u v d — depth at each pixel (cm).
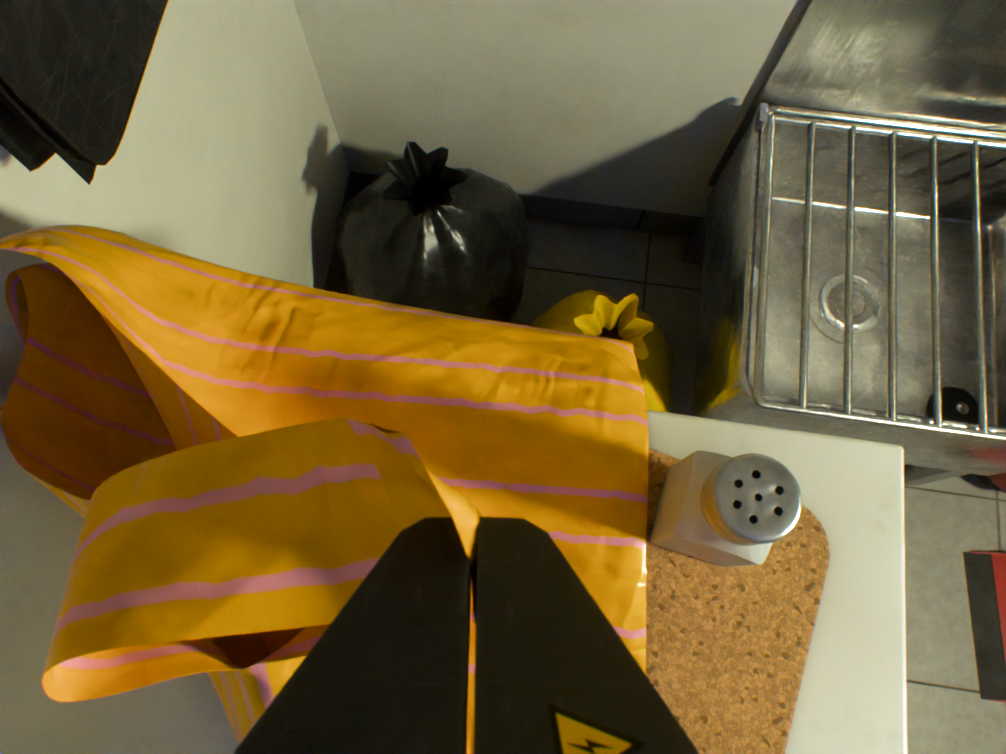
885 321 118.3
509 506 41.1
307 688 12.0
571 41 99.1
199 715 38.7
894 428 94.8
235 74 84.7
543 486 41.3
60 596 40.2
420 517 17.7
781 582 40.4
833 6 86.4
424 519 16.0
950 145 105.4
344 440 18.3
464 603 13.7
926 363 116.5
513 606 13.6
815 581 40.4
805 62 95.4
